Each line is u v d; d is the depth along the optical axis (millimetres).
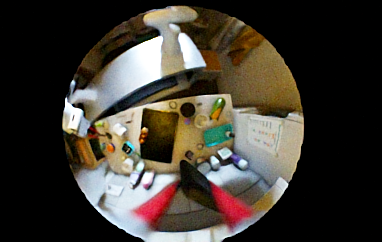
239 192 243
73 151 483
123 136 404
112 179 397
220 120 481
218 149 516
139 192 330
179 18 133
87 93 316
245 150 403
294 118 88
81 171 323
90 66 545
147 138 421
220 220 145
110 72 408
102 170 490
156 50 431
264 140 257
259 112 431
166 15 103
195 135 479
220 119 480
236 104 939
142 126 407
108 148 395
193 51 463
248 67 533
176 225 155
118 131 359
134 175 397
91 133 1093
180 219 186
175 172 507
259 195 168
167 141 436
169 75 507
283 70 157
